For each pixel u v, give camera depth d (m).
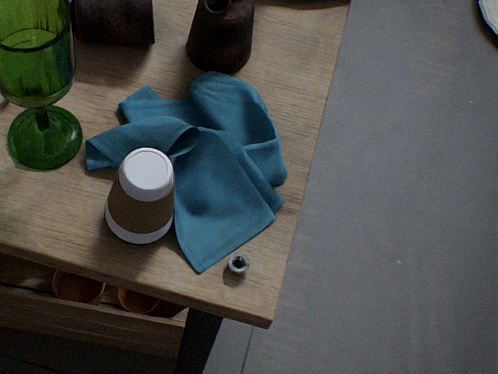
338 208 1.605
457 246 1.573
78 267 0.786
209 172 0.795
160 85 0.869
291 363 1.472
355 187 1.625
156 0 0.917
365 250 1.567
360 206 1.607
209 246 0.789
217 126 0.823
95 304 1.474
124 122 0.849
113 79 0.871
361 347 1.486
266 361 1.473
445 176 1.637
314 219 1.594
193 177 0.794
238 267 0.781
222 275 0.778
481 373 1.468
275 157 0.803
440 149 1.664
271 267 0.782
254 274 0.778
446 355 1.481
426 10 1.815
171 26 0.902
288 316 1.509
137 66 0.879
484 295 1.531
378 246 1.571
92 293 1.509
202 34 0.834
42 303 1.314
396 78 1.737
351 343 1.489
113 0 0.839
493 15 1.787
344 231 1.584
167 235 0.795
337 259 1.559
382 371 1.467
